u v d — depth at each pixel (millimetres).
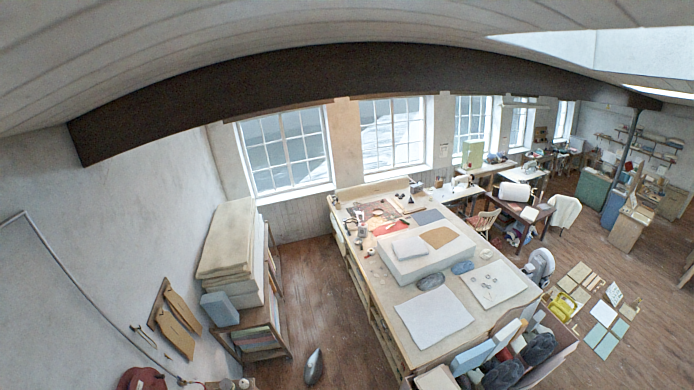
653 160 3350
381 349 2483
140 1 188
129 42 296
